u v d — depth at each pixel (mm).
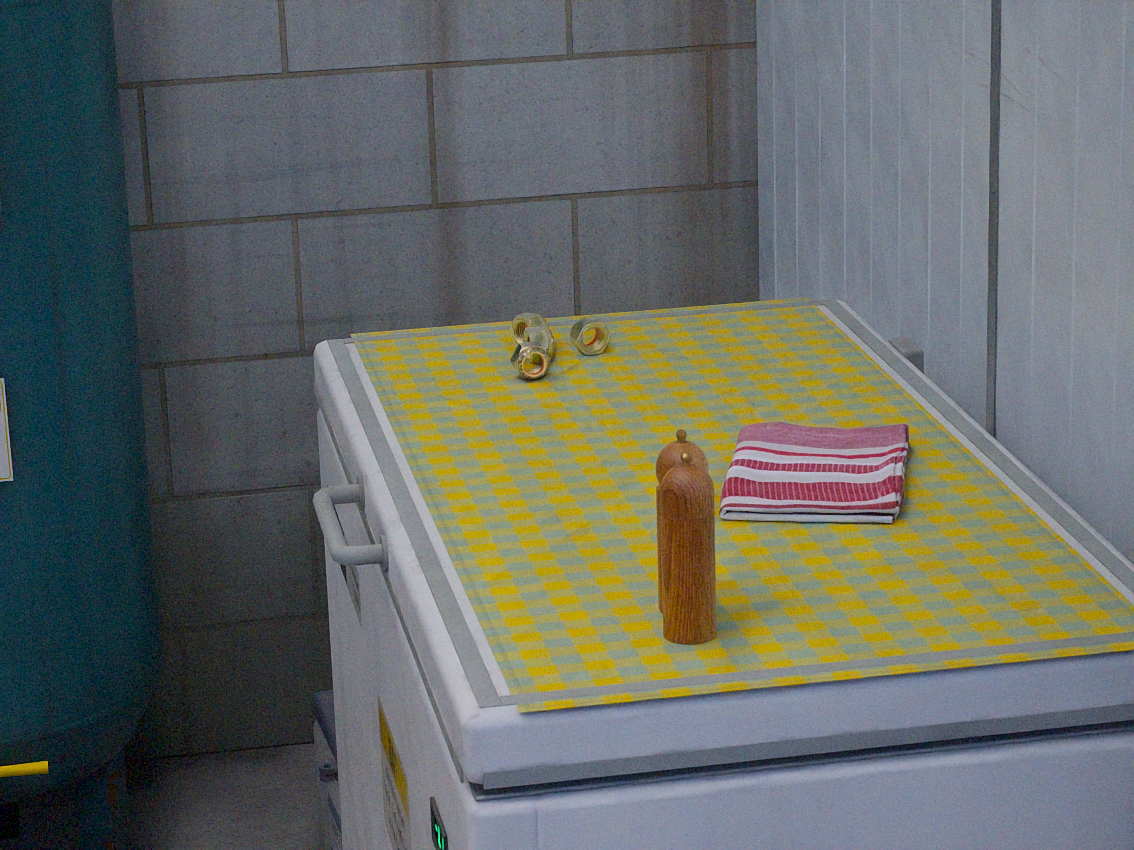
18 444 3549
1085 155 2887
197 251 4130
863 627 2396
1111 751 2359
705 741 2288
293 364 4205
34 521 3586
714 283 4288
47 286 3528
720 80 4200
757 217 4271
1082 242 2916
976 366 3289
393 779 2801
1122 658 2339
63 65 3490
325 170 4130
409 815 2689
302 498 4266
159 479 4217
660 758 2284
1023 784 2352
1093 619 2398
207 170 4099
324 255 4166
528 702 2268
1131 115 2756
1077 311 2948
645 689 2284
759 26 4142
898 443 2803
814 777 2317
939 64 3328
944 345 3401
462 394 3064
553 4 4122
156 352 4162
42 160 3487
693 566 2350
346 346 3258
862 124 3661
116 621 3717
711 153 4229
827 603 2451
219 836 4084
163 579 4263
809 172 3935
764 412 2971
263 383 4204
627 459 2838
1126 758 2363
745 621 2418
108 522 3677
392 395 3069
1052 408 3047
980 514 2653
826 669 2312
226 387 4196
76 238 3552
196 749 4350
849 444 2823
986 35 3155
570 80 4158
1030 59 3017
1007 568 2518
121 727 3778
